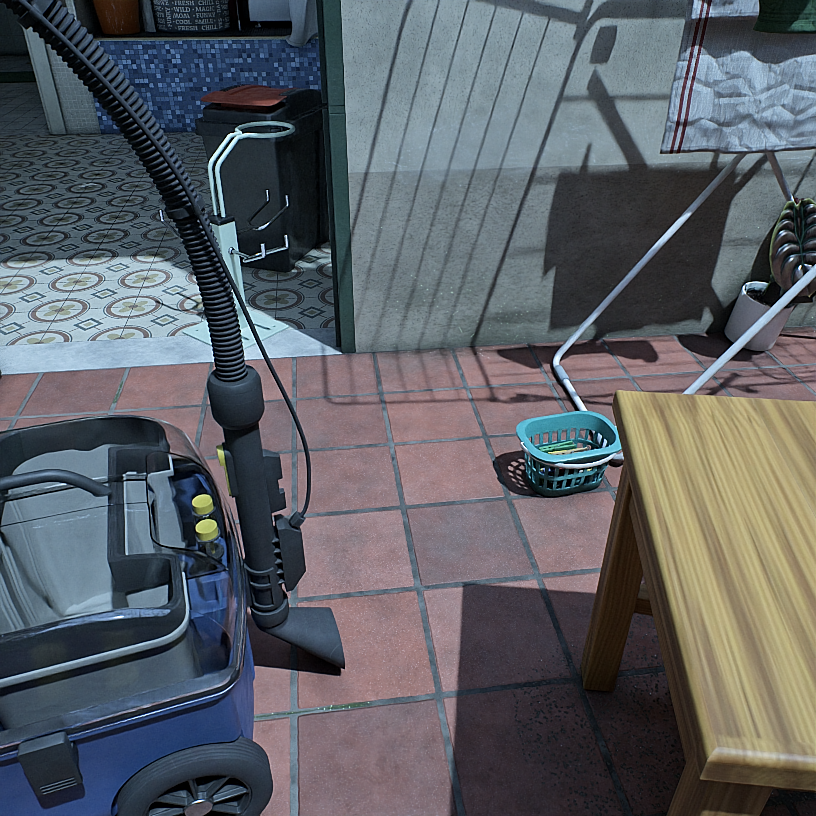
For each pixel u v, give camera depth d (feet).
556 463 4.223
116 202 9.303
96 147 11.668
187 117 12.488
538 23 4.839
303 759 3.048
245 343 6.096
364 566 3.981
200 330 6.289
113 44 11.744
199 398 5.403
